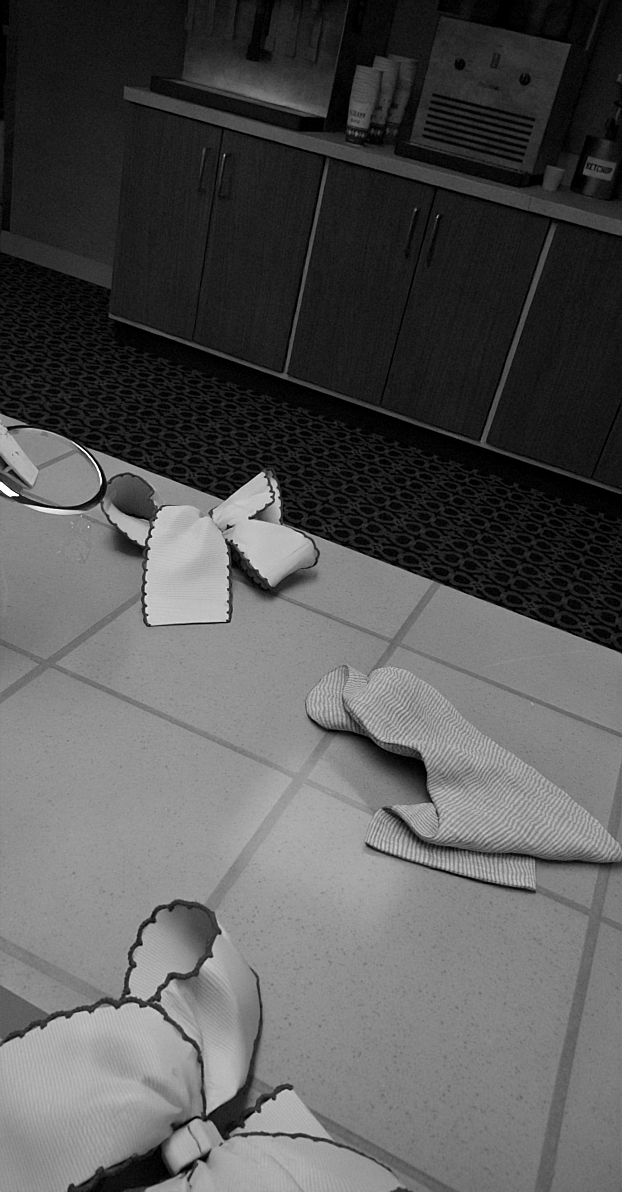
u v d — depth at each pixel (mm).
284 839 484
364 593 719
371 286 3061
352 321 3133
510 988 434
